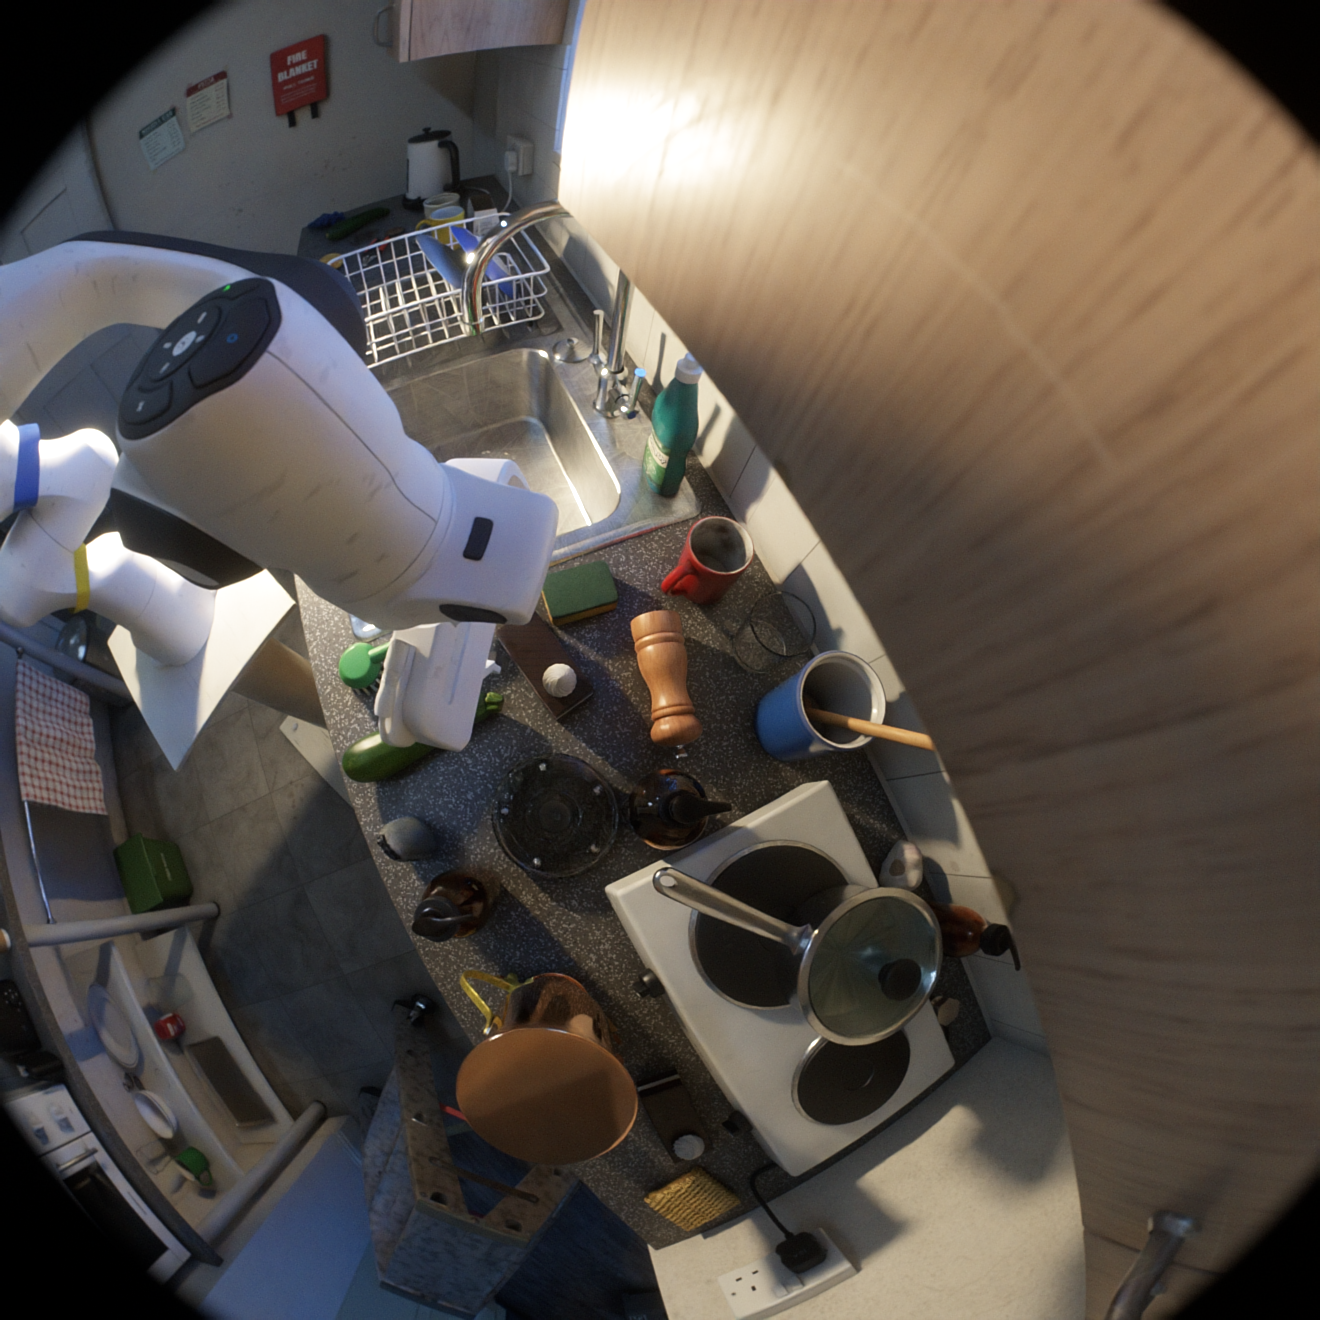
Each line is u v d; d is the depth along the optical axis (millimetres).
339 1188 586
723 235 69
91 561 294
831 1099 407
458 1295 300
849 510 79
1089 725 51
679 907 457
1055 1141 280
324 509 136
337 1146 731
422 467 187
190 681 509
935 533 64
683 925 453
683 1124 406
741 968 441
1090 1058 56
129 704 1048
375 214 767
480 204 793
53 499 189
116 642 474
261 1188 395
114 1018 403
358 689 507
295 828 1161
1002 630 60
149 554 120
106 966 457
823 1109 401
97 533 1140
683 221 76
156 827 991
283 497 119
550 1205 525
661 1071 458
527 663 530
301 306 97
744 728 605
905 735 433
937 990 550
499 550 215
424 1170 477
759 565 677
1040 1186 228
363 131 728
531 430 854
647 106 60
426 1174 468
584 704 572
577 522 816
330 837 1186
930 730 81
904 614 77
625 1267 848
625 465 678
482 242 349
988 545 57
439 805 502
